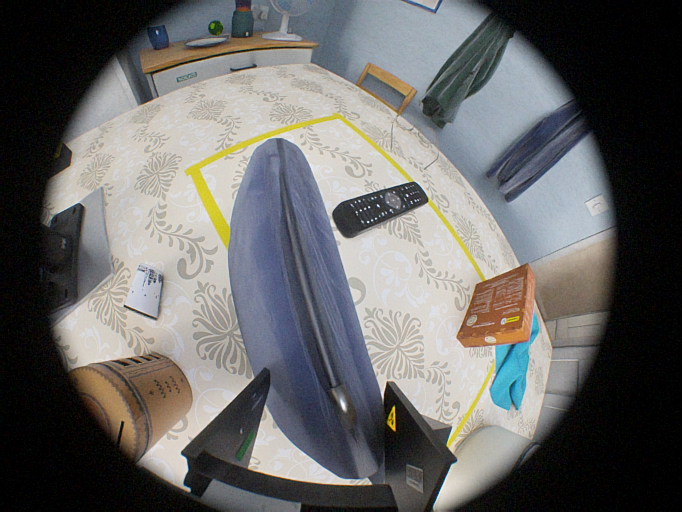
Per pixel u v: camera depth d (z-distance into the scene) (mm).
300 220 103
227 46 427
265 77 434
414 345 247
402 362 234
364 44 788
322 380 76
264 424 162
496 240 410
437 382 231
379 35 682
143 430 59
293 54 625
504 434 154
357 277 265
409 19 508
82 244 147
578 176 377
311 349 80
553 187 502
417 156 424
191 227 228
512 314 184
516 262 419
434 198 376
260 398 76
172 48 375
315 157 328
